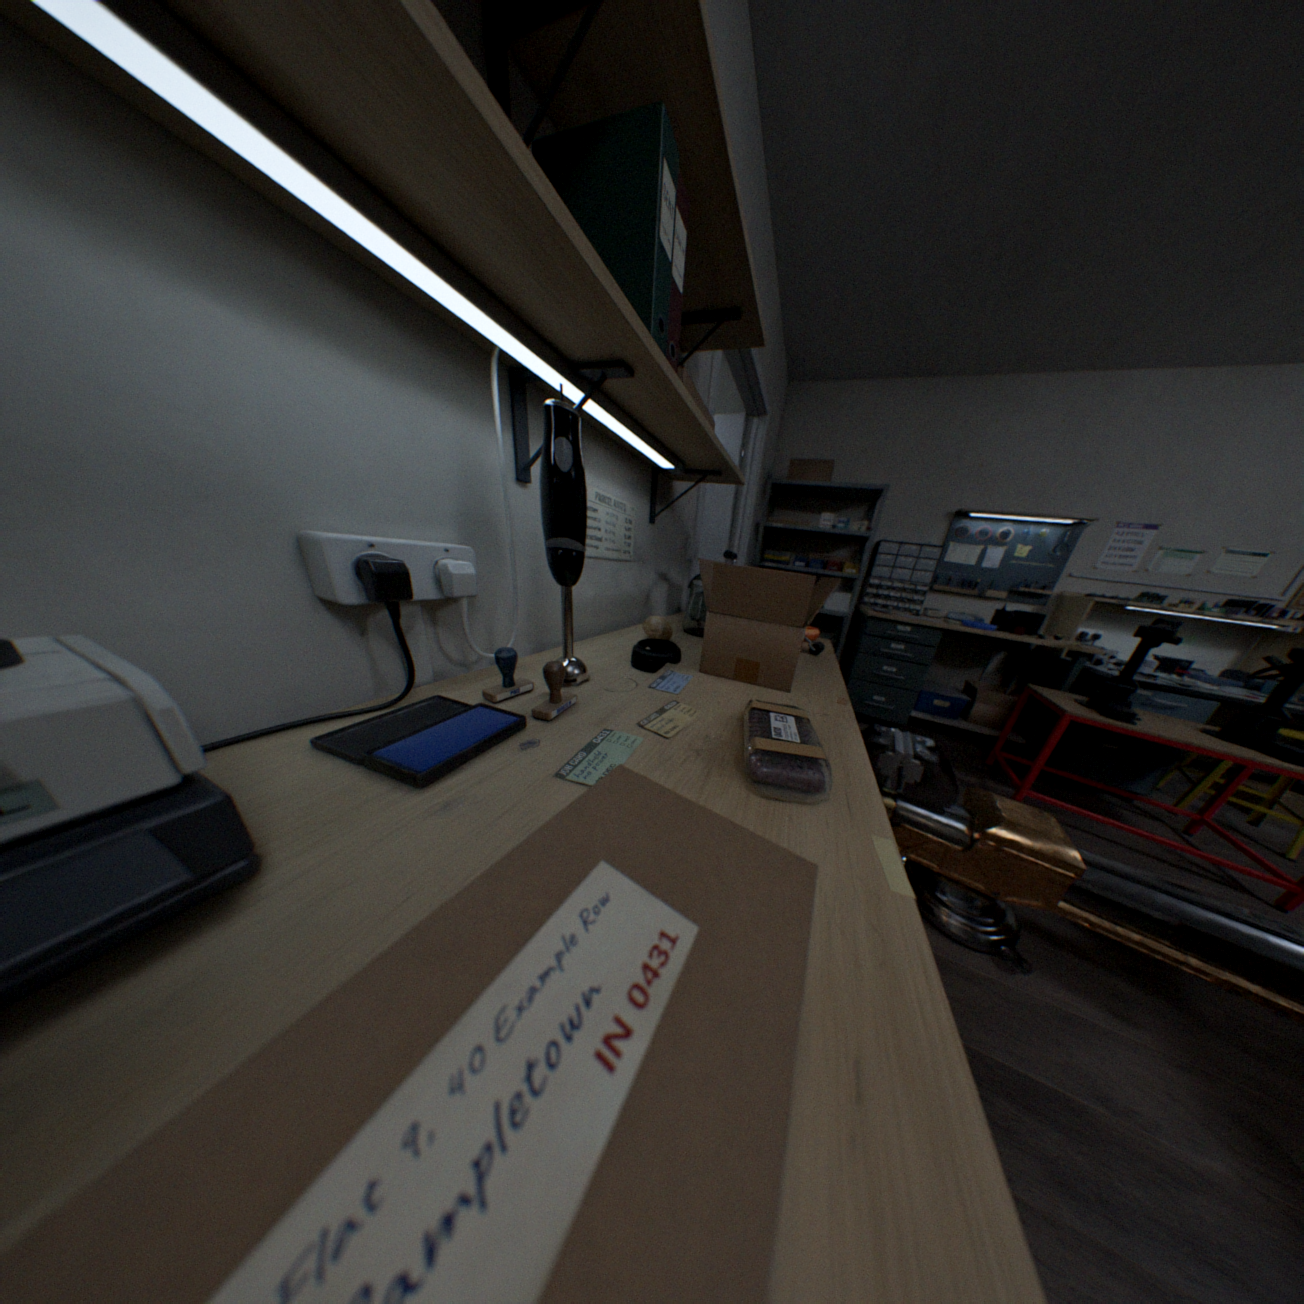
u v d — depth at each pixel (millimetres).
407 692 356
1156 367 1716
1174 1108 677
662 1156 80
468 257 268
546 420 354
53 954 126
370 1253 65
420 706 354
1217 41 746
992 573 2198
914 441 2160
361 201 218
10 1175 94
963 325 1624
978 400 1997
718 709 455
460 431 400
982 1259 101
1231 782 1467
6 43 165
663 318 414
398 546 336
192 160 214
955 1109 130
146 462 222
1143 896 778
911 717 2561
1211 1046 787
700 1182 77
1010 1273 100
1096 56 789
